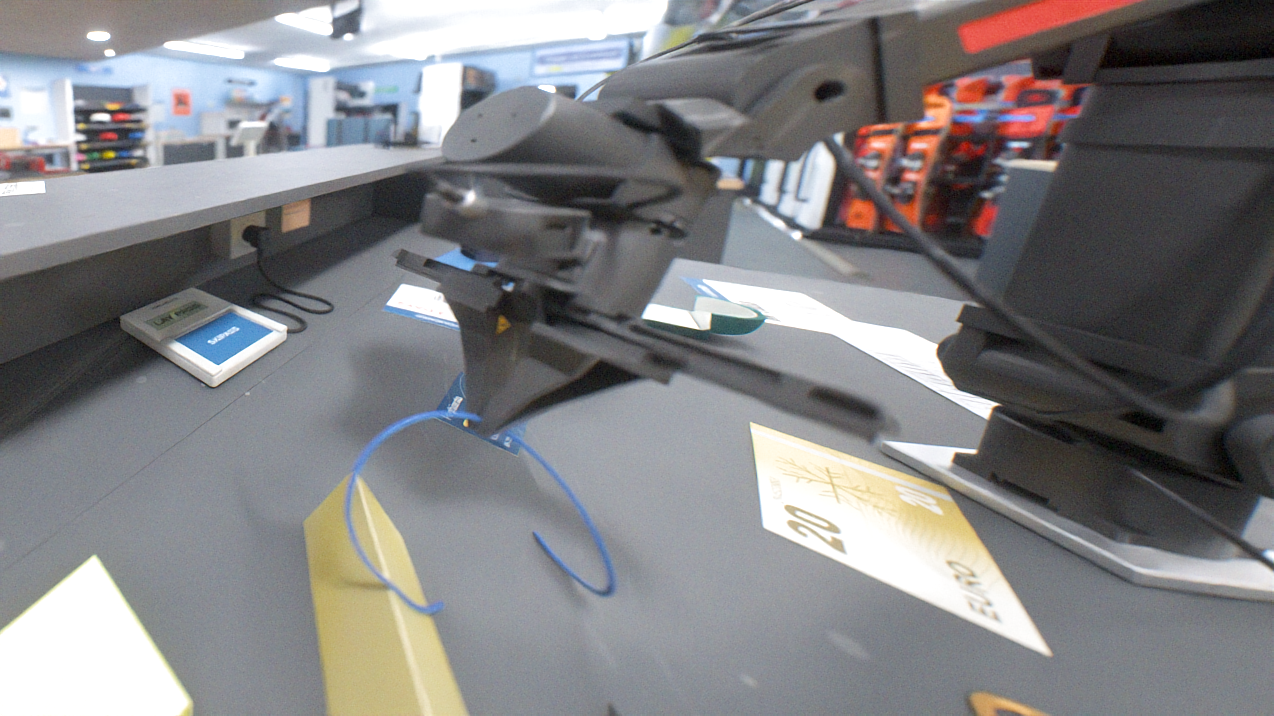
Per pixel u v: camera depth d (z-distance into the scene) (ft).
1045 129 7.291
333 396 1.153
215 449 0.974
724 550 0.728
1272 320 0.527
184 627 0.631
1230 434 0.613
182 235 1.856
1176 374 0.624
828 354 1.310
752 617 0.631
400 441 0.988
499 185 6.406
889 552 0.718
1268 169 0.591
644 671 0.572
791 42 0.561
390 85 25.871
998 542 0.734
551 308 0.627
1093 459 0.720
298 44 18.087
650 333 0.564
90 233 0.768
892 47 0.547
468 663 0.584
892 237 8.349
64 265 1.462
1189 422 0.447
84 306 1.537
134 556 0.736
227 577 0.700
